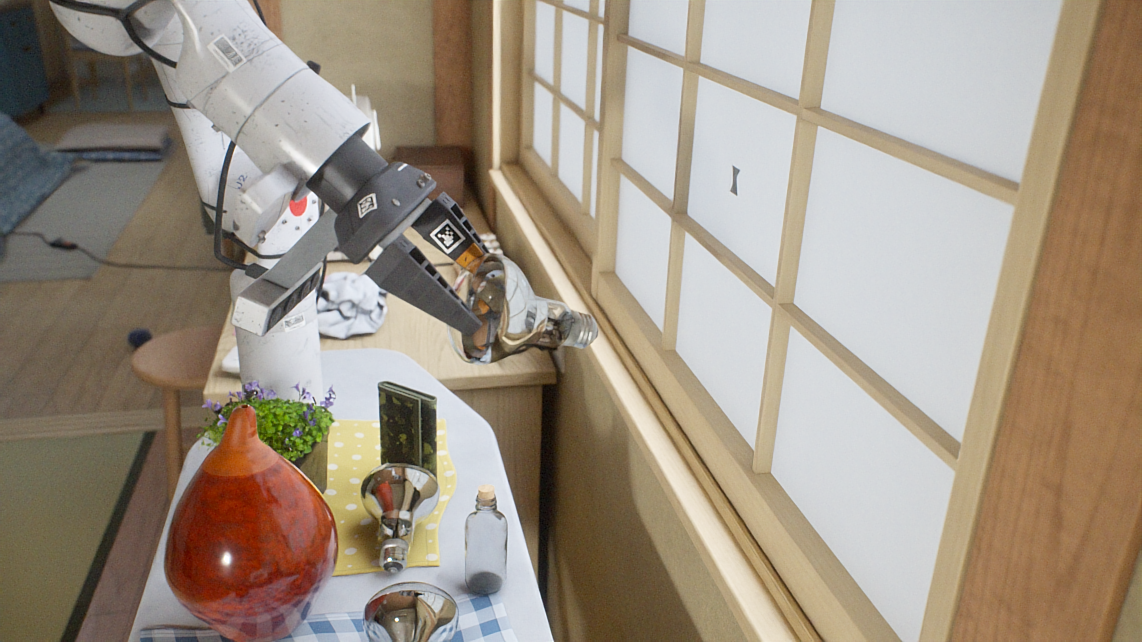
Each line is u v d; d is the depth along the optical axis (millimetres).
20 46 6422
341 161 603
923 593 612
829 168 703
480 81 2339
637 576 1138
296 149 587
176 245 4260
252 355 1057
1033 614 436
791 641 719
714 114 924
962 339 557
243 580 728
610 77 1216
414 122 2533
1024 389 433
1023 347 432
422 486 916
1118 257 376
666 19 1051
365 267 1926
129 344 3213
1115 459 383
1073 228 398
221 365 1430
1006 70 508
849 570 706
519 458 1573
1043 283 417
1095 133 384
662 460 961
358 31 2415
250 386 966
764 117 811
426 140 2558
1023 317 432
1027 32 491
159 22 600
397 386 1012
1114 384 381
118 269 3943
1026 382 431
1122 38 369
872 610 668
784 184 779
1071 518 409
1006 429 446
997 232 521
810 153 724
